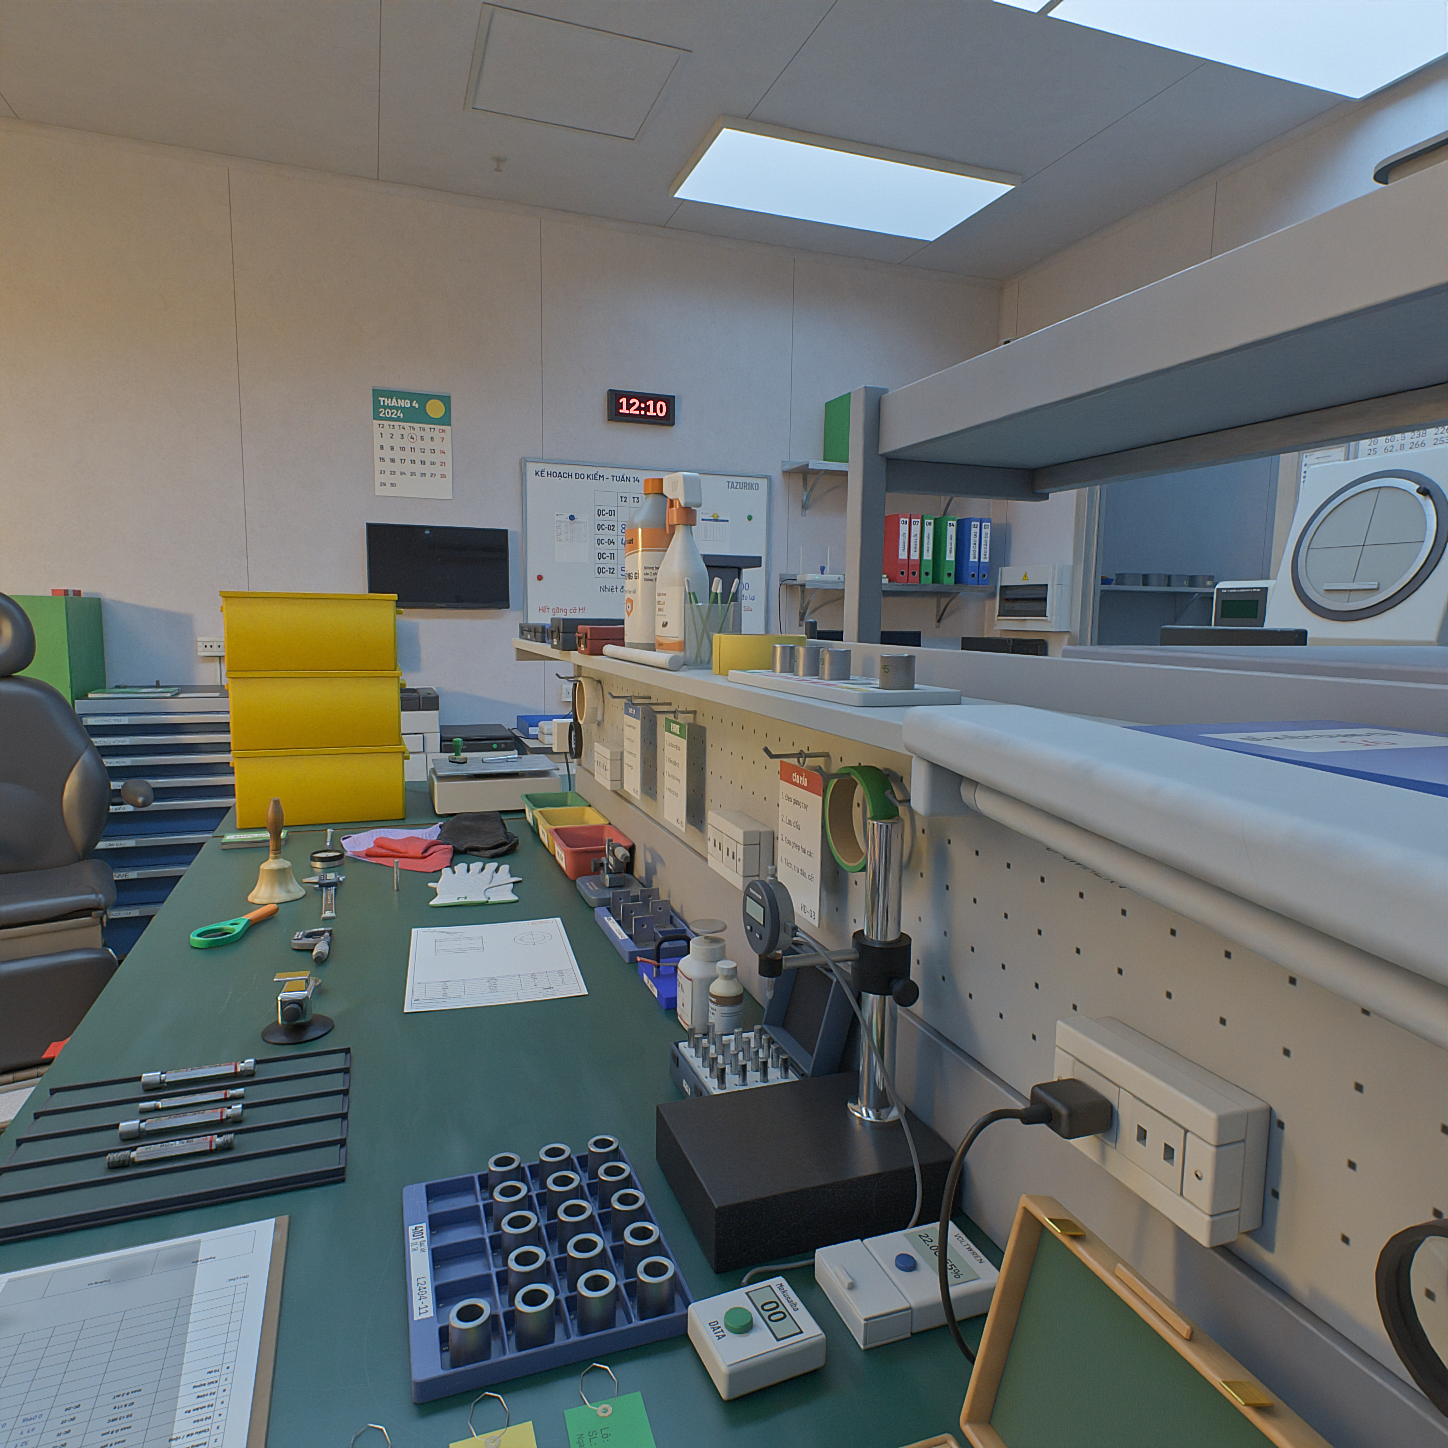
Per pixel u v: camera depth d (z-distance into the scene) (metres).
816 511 4.546
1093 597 4.287
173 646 3.686
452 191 3.804
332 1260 0.683
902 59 2.859
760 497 4.427
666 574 1.115
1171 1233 0.550
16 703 2.747
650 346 4.184
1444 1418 0.419
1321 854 0.152
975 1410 0.518
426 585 3.918
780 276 4.351
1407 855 0.139
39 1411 0.552
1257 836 0.166
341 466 3.815
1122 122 3.207
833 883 0.961
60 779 2.799
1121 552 5.192
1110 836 0.213
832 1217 0.701
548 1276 0.664
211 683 3.745
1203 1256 0.530
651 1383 0.578
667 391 4.232
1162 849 0.193
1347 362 0.601
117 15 2.726
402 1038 1.032
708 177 3.567
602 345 4.112
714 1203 0.672
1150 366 0.630
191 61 2.943
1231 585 2.928
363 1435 0.541
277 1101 0.883
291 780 2.006
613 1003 1.131
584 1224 0.681
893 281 4.546
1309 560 2.541
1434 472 2.299
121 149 3.452
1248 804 0.174
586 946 1.321
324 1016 1.069
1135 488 5.174
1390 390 0.672
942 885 0.776
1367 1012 0.447
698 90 3.042
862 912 0.905
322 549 3.826
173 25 2.765
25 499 3.473
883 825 0.751
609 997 1.148
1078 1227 0.486
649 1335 0.608
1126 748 0.241
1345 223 0.505
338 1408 0.558
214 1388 0.568
